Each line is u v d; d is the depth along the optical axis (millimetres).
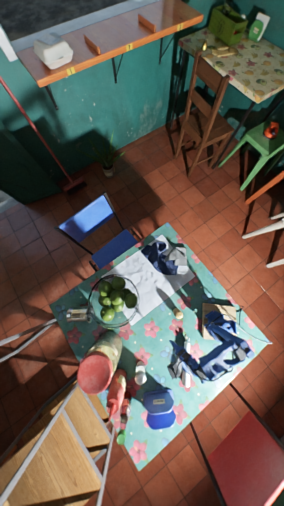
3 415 1140
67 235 767
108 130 1589
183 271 705
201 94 1927
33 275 1439
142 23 933
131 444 533
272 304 1364
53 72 803
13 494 685
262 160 1372
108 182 1729
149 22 893
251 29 1198
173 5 1003
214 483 539
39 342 1281
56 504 677
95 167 1788
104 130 1563
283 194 1684
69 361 1243
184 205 1646
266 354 1255
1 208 1639
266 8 1153
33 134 1231
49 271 1449
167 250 733
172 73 1492
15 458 722
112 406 435
